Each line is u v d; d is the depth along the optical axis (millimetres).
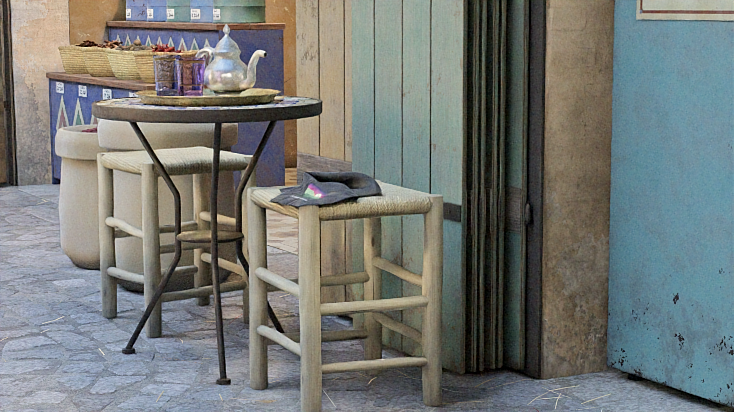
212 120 2751
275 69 5244
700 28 2603
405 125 2977
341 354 3098
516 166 2859
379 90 3056
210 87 2975
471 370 2884
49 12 5950
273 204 2660
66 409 2690
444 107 2848
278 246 4470
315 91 3465
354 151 3167
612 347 2885
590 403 2720
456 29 2792
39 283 3904
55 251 4403
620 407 2683
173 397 2770
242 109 2764
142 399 2751
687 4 2624
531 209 2854
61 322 3431
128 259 3718
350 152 3332
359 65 3121
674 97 2676
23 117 5950
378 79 3056
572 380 2877
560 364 2898
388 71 3019
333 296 3460
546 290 2867
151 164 3199
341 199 2558
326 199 2569
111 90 5337
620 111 2811
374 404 2713
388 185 2802
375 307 2621
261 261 2776
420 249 2962
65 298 3699
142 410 2680
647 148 2751
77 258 4097
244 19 5178
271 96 2938
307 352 2567
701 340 2660
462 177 2814
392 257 3061
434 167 2895
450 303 2882
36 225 4915
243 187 3059
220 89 2965
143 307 3586
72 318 3466
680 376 2717
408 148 2973
